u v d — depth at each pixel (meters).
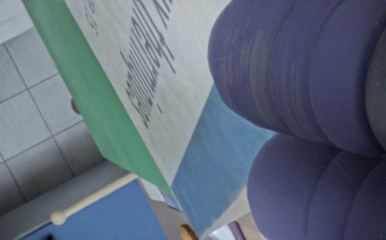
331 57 0.082
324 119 0.084
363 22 0.081
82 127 2.823
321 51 0.082
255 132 0.246
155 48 0.312
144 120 0.411
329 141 0.088
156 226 2.379
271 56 0.087
